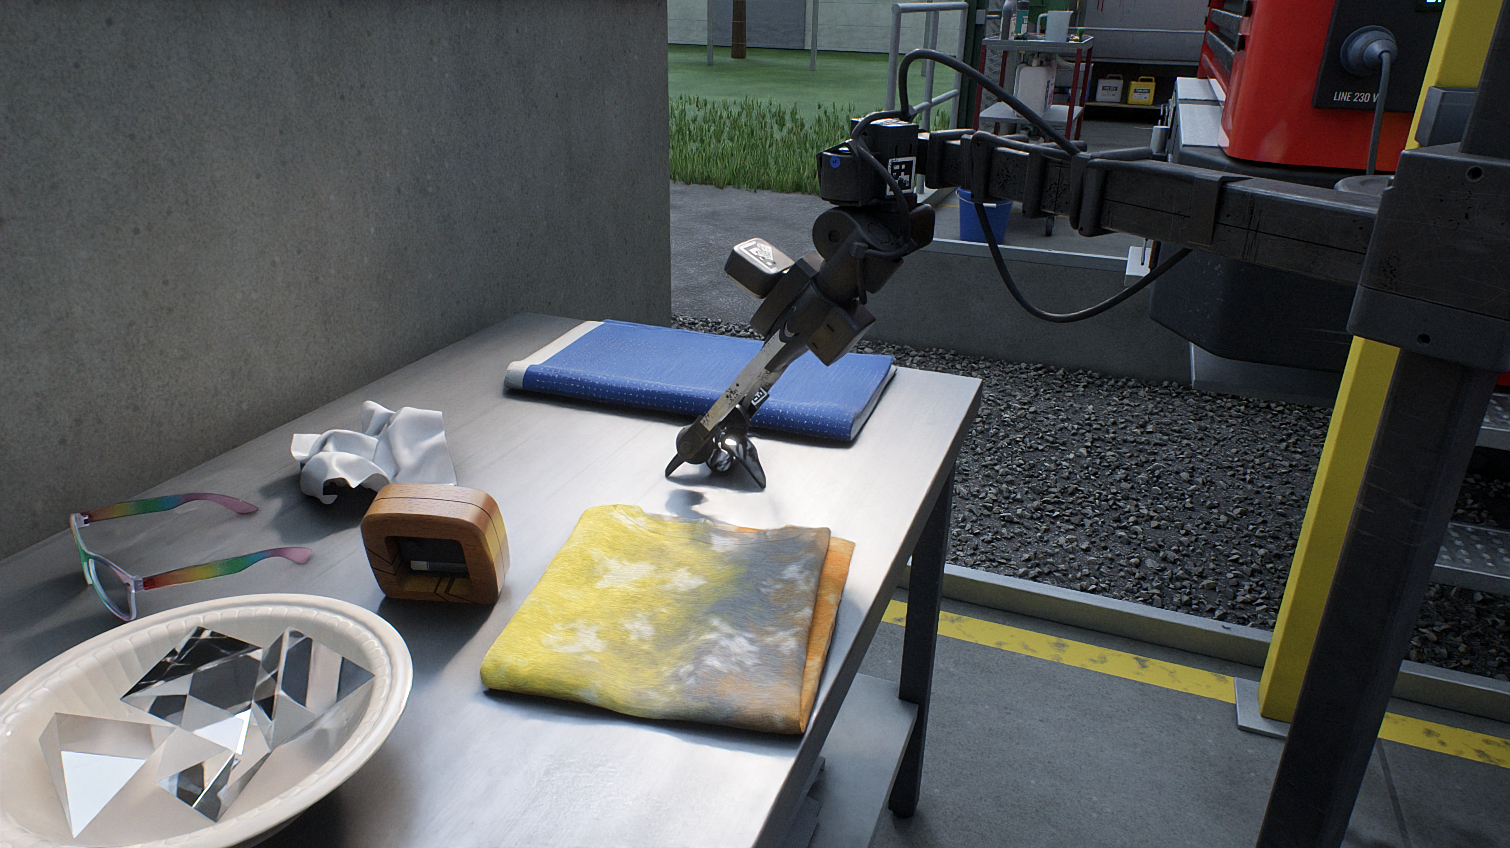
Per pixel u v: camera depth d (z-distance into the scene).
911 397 1.201
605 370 1.206
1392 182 0.536
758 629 0.740
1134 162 0.667
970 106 6.274
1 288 0.833
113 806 0.574
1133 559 3.129
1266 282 1.867
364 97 1.180
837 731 1.356
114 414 0.946
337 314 1.195
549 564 0.824
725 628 0.730
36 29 0.827
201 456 1.045
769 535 0.878
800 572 0.802
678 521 0.901
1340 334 1.854
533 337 1.375
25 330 0.857
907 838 1.468
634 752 0.635
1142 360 4.619
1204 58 3.386
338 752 0.555
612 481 0.981
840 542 0.874
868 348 4.922
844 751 1.320
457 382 1.214
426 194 1.310
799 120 13.019
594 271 1.757
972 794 1.551
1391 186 0.500
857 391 1.163
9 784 0.544
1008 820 1.504
